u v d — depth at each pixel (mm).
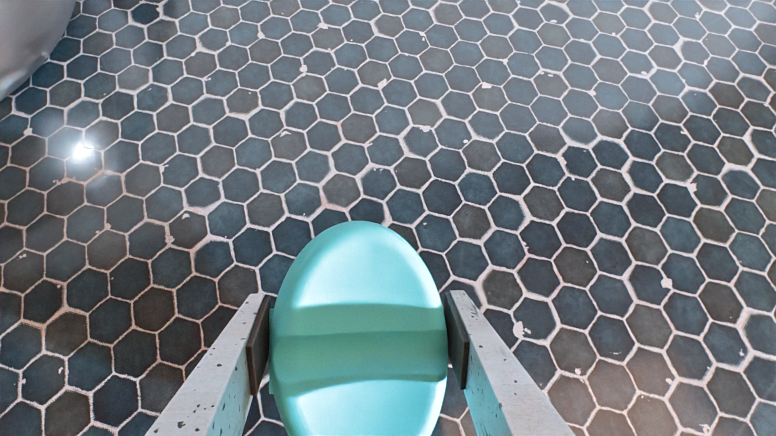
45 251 238
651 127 276
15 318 222
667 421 205
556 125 276
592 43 305
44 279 231
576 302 229
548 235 244
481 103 282
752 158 267
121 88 285
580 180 259
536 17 315
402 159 264
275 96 283
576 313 226
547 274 235
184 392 115
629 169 263
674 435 203
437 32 308
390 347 158
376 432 151
